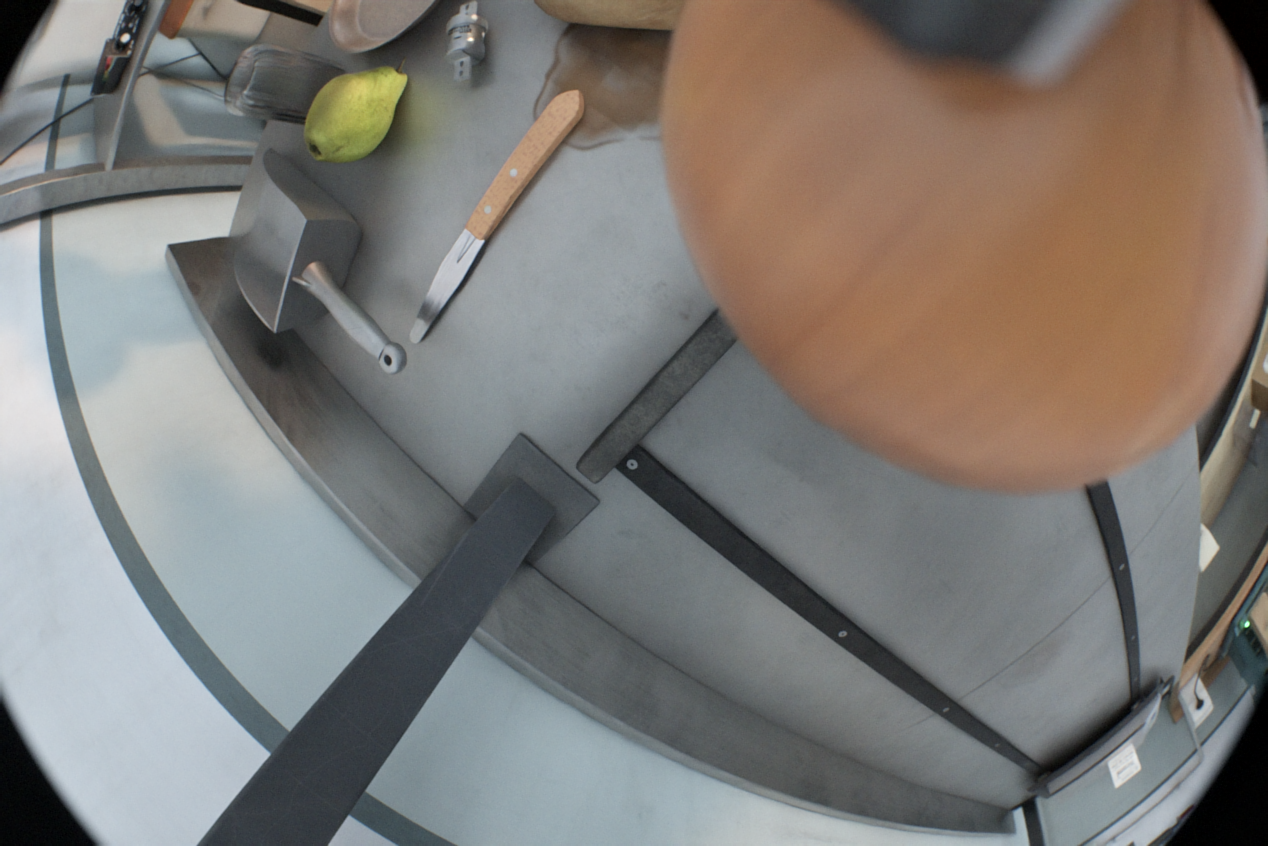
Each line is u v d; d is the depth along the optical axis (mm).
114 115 153
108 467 142
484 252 285
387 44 245
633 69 226
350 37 235
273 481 259
